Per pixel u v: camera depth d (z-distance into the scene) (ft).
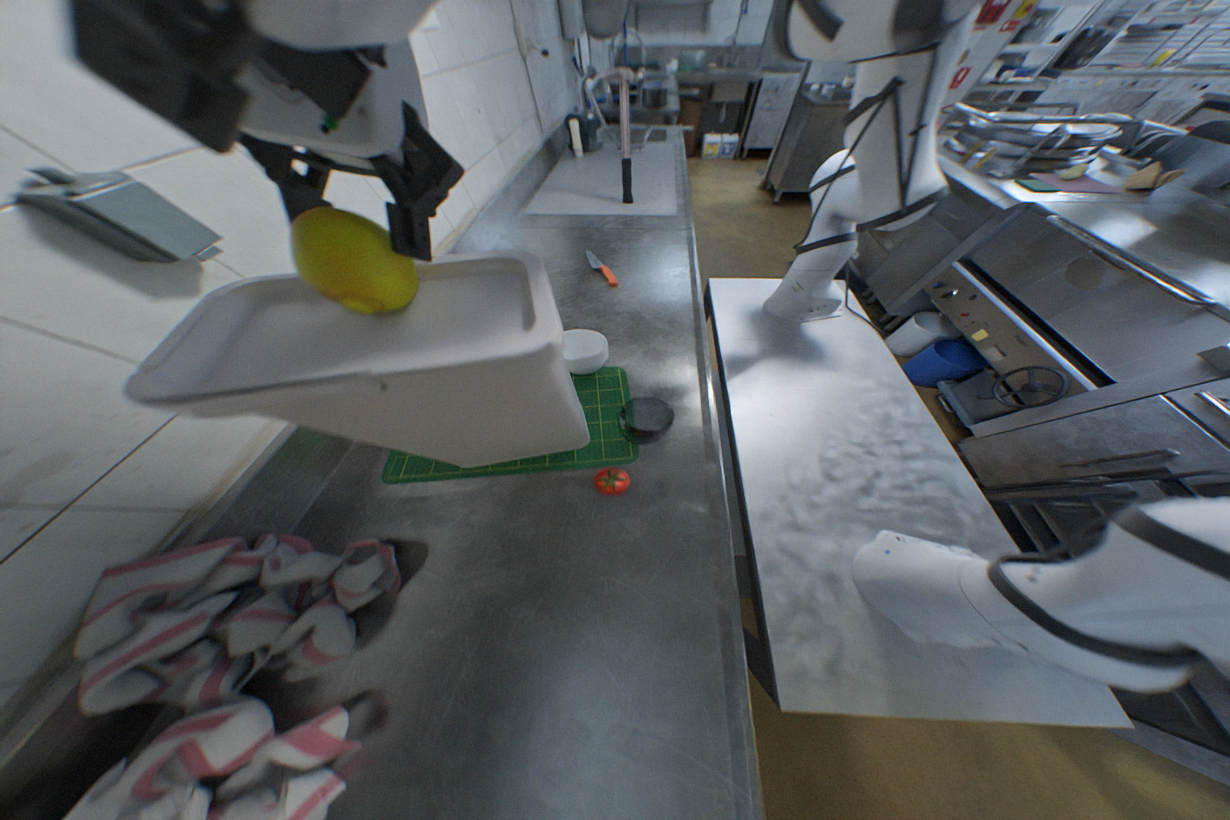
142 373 0.620
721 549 1.368
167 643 0.946
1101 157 4.782
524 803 0.946
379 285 0.689
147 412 1.076
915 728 2.922
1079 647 0.761
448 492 1.550
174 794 0.859
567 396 1.080
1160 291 2.800
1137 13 9.702
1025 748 2.841
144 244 0.969
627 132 3.097
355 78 0.451
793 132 8.984
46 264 0.882
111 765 0.970
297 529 1.444
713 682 1.113
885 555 1.406
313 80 0.456
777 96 11.330
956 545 1.552
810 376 2.257
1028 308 4.137
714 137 12.779
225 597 1.119
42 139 0.866
